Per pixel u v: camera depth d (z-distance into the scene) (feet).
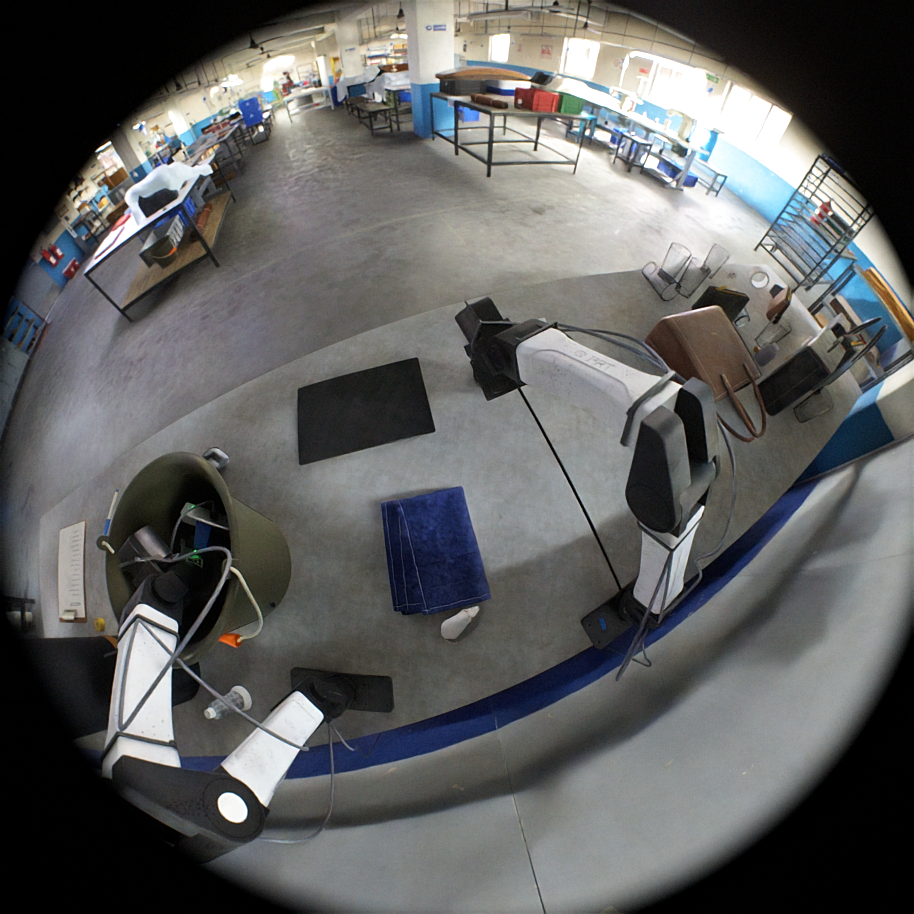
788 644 1.252
